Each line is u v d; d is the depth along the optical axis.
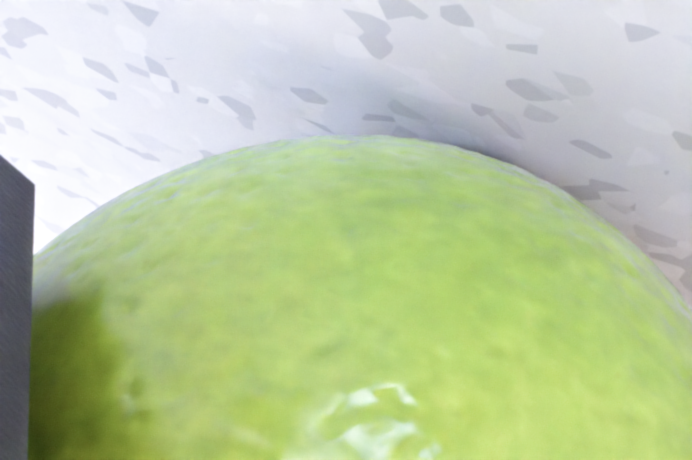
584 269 0.088
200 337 0.081
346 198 0.088
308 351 0.080
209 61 0.112
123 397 0.080
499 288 0.084
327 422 0.078
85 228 0.093
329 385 0.079
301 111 0.114
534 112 0.100
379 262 0.083
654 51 0.088
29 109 0.135
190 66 0.114
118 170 0.139
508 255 0.086
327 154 0.093
